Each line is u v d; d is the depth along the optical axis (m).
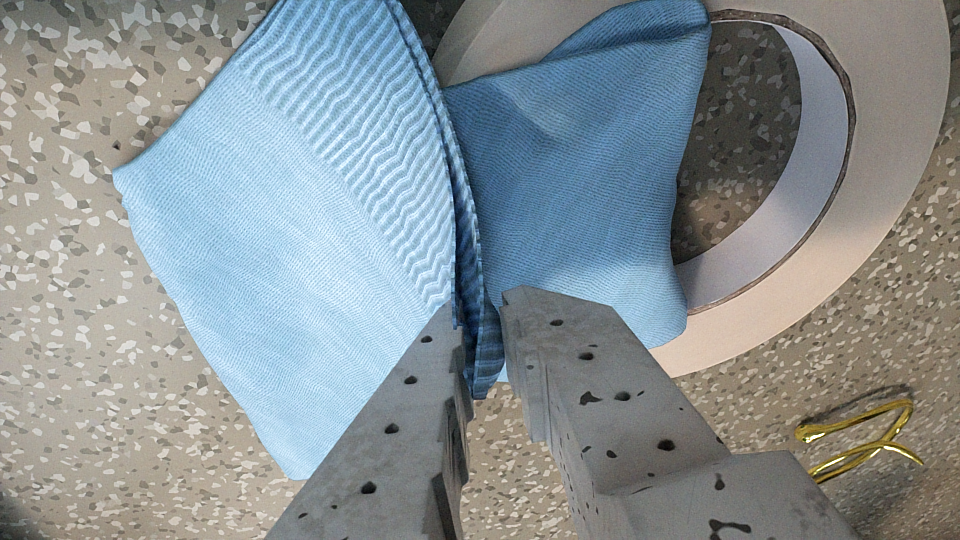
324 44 0.127
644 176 0.144
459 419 0.095
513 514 0.253
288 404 0.173
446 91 0.125
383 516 0.074
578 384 0.088
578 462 0.081
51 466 0.190
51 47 0.125
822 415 0.255
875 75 0.144
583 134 0.133
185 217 0.143
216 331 0.157
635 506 0.059
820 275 0.179
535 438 0.106
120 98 0.133
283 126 0.138
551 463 0.238
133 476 0.200
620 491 0.066
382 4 0.117
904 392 0.257
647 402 0.083
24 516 0.201
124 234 0.151
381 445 0.084
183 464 0.201
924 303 0.226
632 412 0.082
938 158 0.187
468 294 0.124
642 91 0.127
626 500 0.059
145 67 0.130
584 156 0.137
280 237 0.151
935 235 0.206
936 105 0.152
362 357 0.165
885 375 0.247
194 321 0.154
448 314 0.109
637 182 0.145
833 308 0.217
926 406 0.267
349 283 0.156
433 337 0.104
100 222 0.148
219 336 0.158
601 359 0.092
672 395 0.084
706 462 0.073
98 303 0.161
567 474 0.093
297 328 0.162
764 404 0.242
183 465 0.201
